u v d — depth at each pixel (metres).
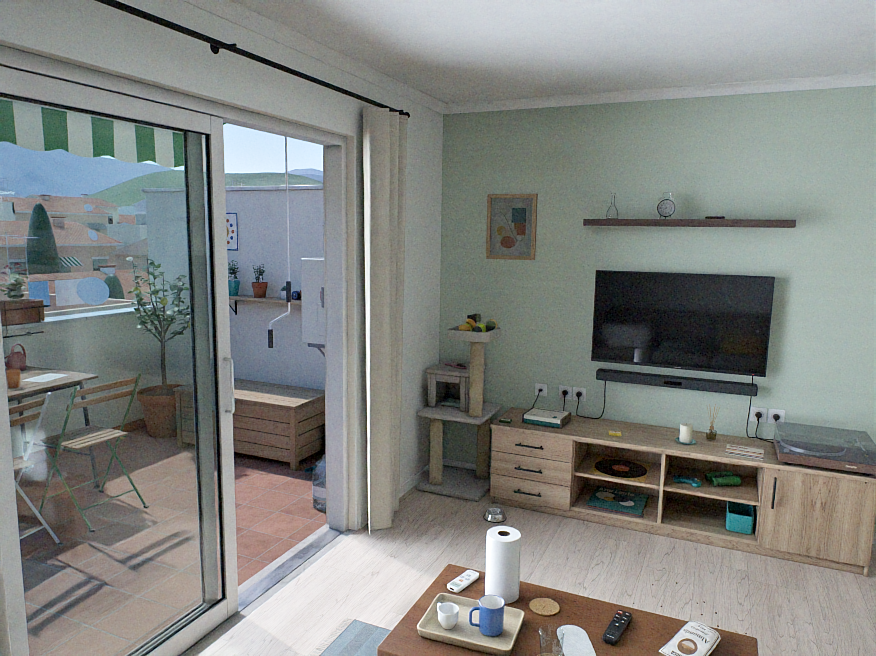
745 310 3.596
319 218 4.767
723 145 3.607
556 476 3.778
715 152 3.628
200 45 2.309
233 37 2.456
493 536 2.171
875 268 3.386
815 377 3.565
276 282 5.004
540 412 3.966
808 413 3.602
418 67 3.284
